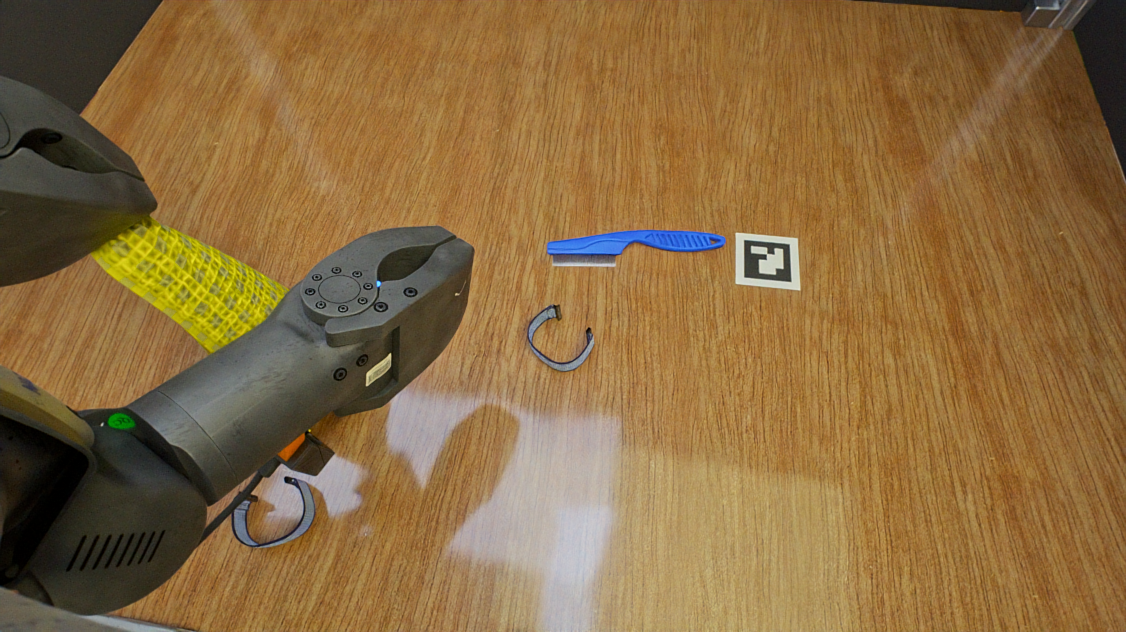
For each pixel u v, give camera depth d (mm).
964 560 488
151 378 587
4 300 635
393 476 534
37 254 282
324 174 702
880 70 753
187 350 600
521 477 530
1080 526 497
